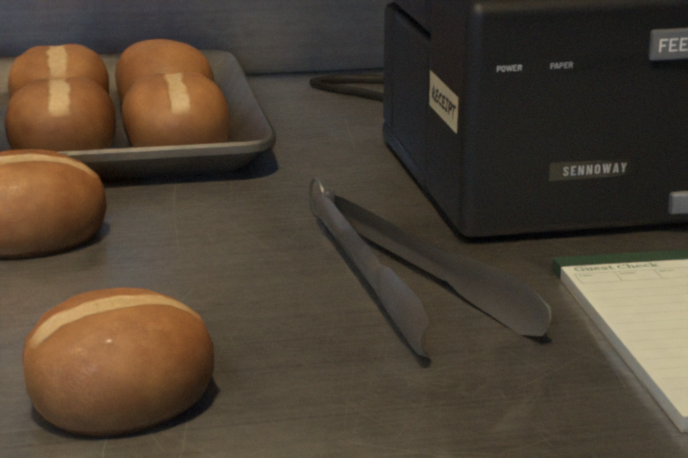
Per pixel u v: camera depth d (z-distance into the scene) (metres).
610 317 0.654
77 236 0.745
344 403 0.590
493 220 0.753
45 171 0.735
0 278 0.714
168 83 0.886
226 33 1.078
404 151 0.870
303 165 0.886
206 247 0.755
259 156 0.903
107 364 0.548
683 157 0.762
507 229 0.757
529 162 0.745
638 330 0.641
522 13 0.715
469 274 0.686
